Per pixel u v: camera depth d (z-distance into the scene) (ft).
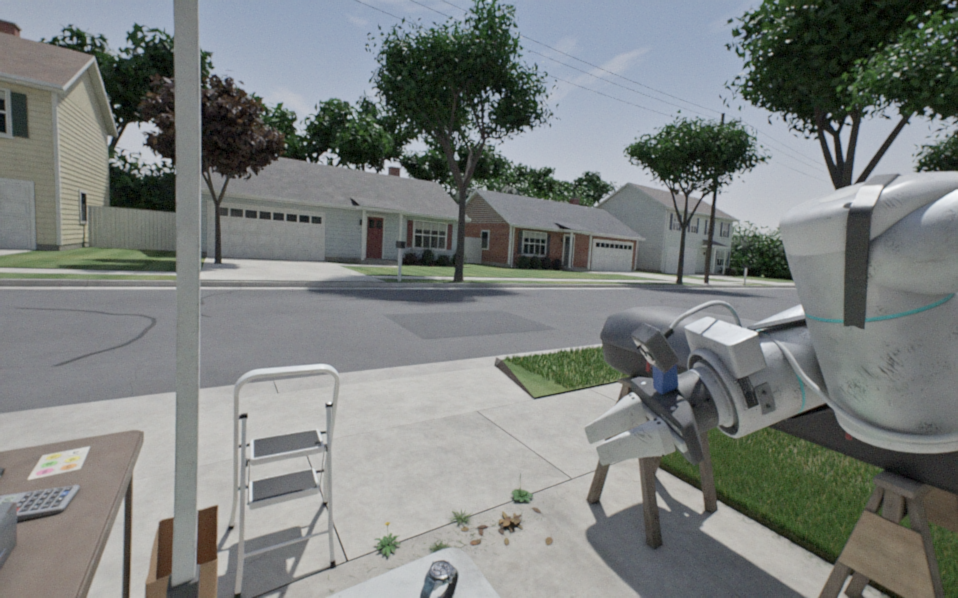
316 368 6.050
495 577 6.120
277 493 6.377
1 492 3.491
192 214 2.083
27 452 4.074
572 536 7.120
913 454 4.537
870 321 1.188
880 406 1.229
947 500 5.769
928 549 4.427
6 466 3.841
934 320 1.137
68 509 3.323
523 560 6.492
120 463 3.955
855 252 1.156
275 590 5.653
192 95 2.042
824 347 1.318
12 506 2.894
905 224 1.095
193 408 2.161
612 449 1.530
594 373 16.074
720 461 9.604
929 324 1.139
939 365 1.147
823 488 9.120
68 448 4.170
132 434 4.488
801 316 1.534
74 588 2.639
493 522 7.328
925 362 1.152
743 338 1.452
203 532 5.084
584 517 7.653
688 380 1.579
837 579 4.969
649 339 1.526
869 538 4.708
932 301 1.134
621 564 6.571
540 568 6.357
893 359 1.179
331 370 6.175
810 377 1.459
